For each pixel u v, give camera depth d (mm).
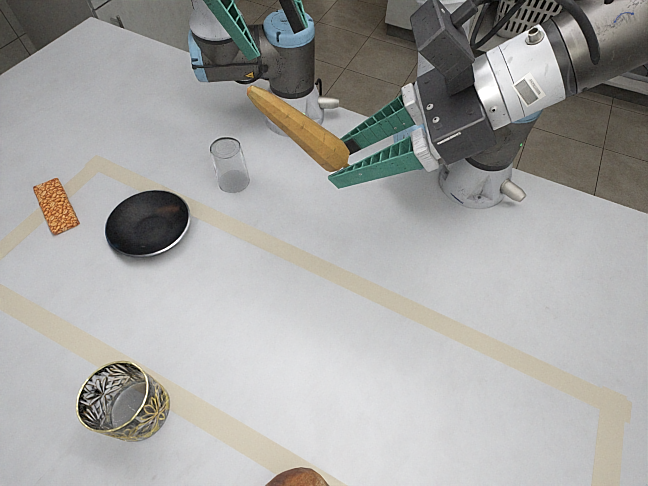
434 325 639
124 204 725
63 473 527
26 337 619
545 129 2002
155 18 1613
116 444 545
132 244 701
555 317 650
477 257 707
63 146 829
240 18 336
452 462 539
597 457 546
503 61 327
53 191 749
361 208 759
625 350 624
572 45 304
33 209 745
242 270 685
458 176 739
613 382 599
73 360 602
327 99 840
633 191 1800
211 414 565
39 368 596
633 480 534
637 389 594
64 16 1473
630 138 1975
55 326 629
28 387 582
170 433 552
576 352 621
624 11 290
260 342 620
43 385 583
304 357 609
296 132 376
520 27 2121
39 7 1499
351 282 677
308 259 699
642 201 1771
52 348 611
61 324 631
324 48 2329
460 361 610
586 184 1818
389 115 401
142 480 523
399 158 374
